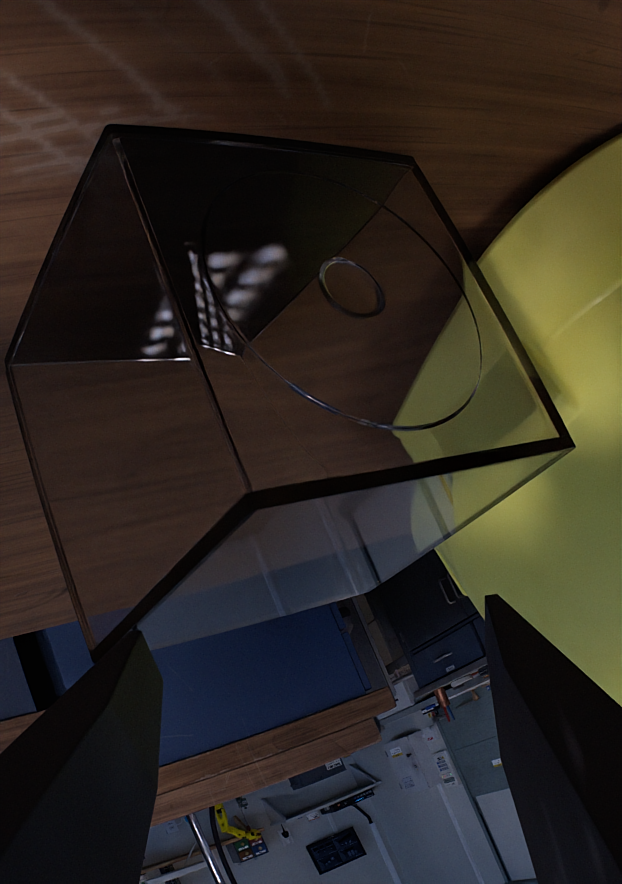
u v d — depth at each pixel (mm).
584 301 242
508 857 4212
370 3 139
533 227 221
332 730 1513
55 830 72
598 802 61
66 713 85
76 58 125
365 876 5155
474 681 3801
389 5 141
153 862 4725
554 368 249
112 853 84
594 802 61
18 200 151
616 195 217
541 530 263
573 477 249
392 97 167
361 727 1536
